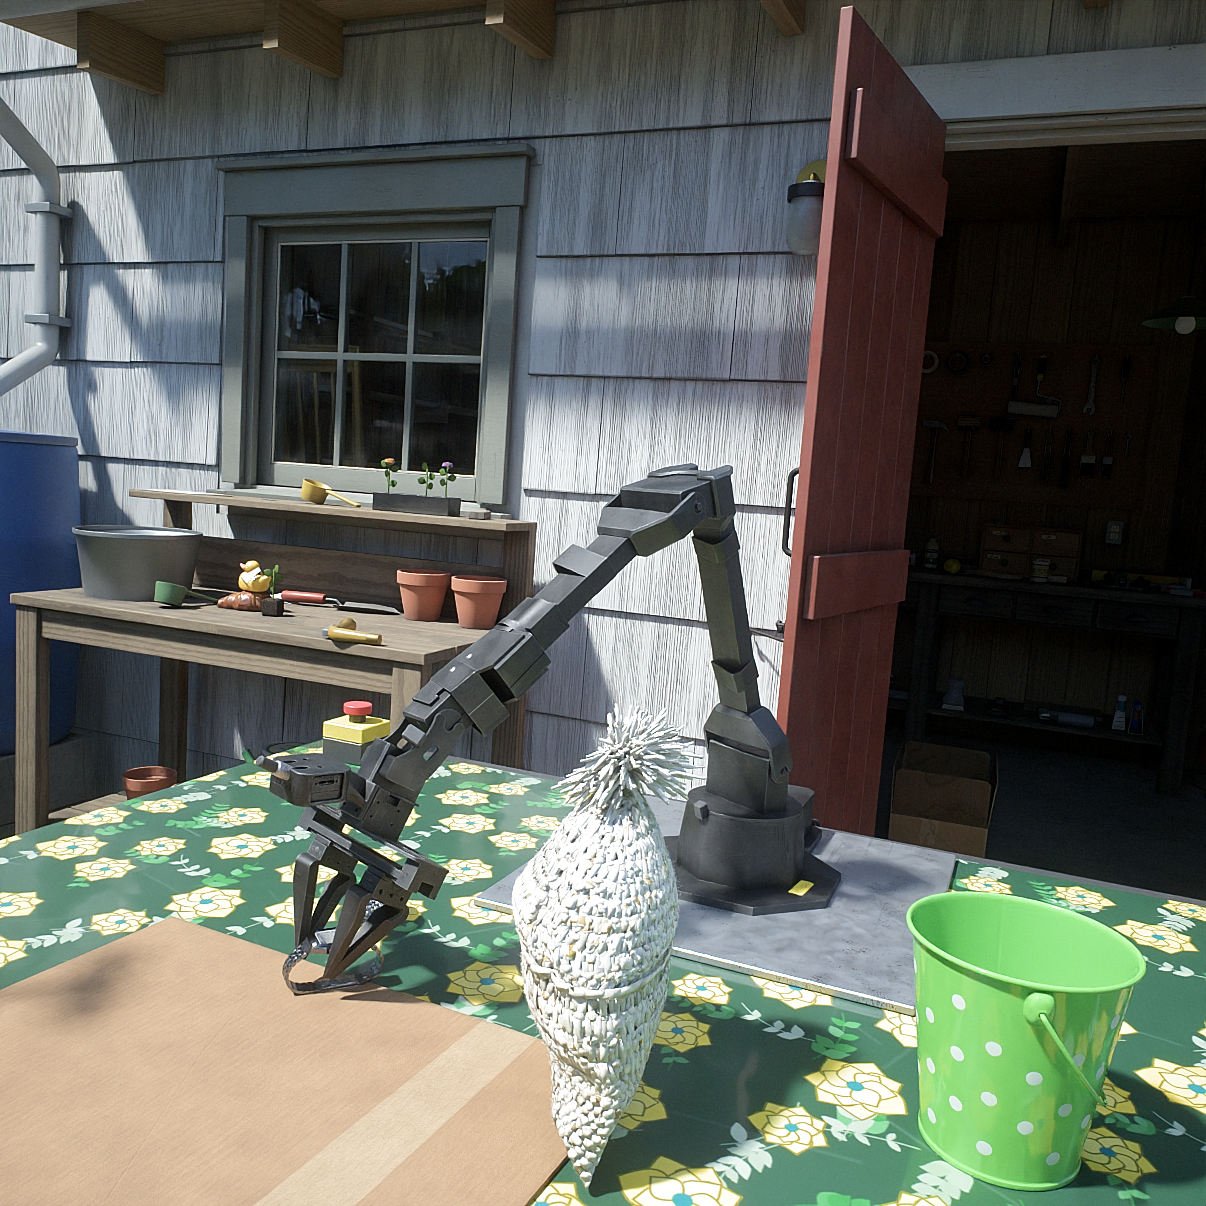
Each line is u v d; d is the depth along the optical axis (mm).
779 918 1018
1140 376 5125
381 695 2867
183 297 3007
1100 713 5180
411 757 831
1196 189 4438
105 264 3110
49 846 1094
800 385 2372
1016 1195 645
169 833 1155
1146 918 1106
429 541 2764
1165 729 4700
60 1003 783
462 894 1044
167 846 1116
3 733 2810
